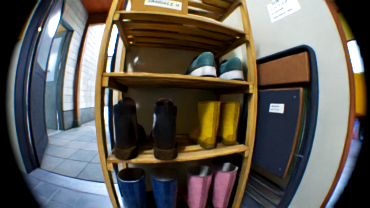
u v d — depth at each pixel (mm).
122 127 325
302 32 338
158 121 352
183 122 680
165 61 647
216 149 444
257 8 566
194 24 407
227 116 476
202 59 406
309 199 247
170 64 655
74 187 510
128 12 314
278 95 417
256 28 614
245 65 753
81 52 2021
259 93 523
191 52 685
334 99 240
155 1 338
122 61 554
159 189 351
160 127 349
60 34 1489
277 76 444
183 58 673
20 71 365
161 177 482
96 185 619
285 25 416
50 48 964
